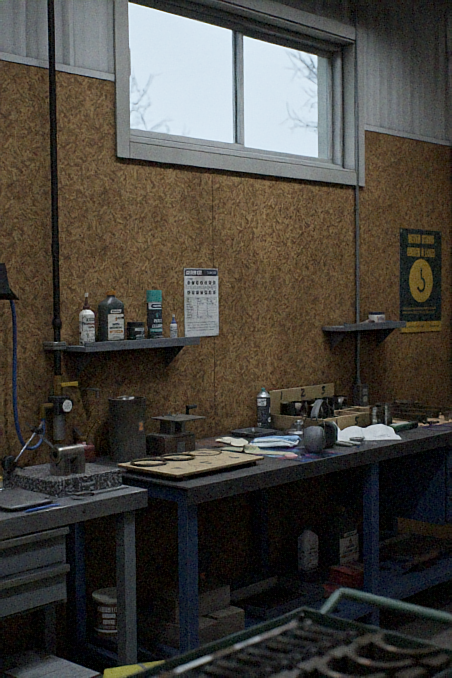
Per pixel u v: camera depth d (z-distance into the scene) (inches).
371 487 163.74
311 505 197.30
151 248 164.16
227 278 177.82
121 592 133.37
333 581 176.09
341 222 202.33
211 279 174.64
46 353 149.07
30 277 146.62
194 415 172.50
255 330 183.72
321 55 203.54
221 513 178.15
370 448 160.82
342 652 75.80
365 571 165.32
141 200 162.29
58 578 124.06
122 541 132.77
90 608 156.48
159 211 165.28
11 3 143.92
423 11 223.99
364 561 165.38
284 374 190.17
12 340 144.57
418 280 223.77
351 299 205.48
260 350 184.88
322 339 198.62
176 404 169.24
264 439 162.71
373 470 163.77
